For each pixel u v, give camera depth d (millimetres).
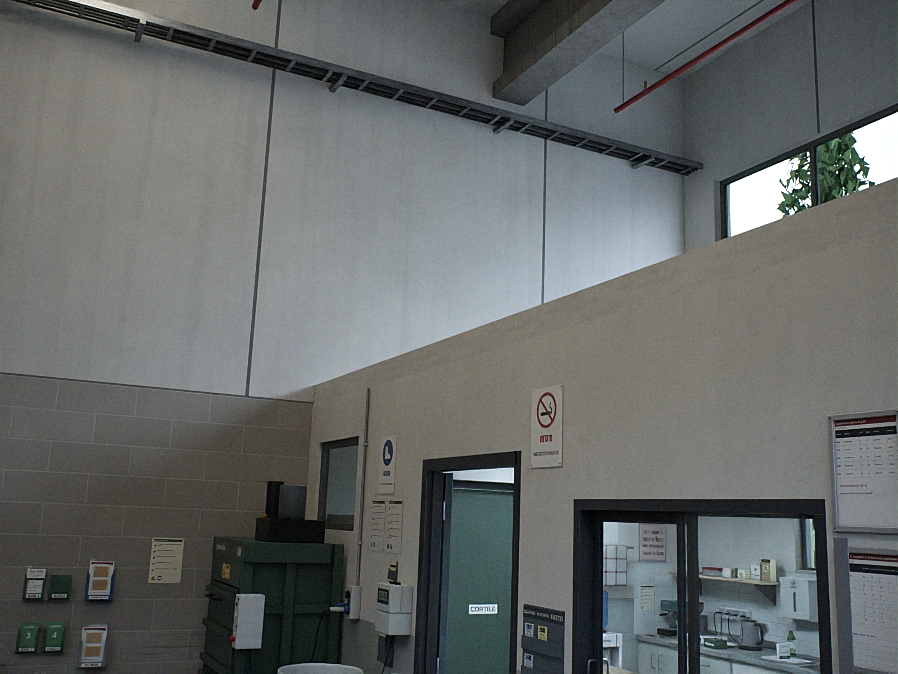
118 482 5934
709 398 2879
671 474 2997
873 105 6781
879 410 2303
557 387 3681
